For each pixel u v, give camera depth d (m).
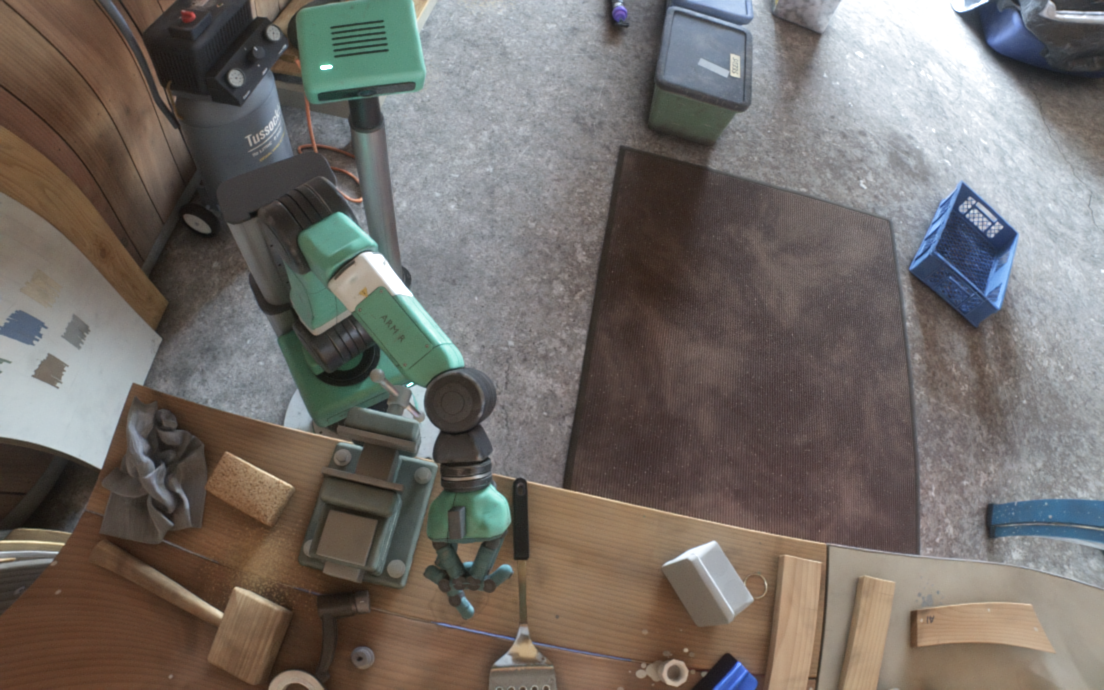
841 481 1.986
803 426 2.056
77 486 1.547
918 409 2.177
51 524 1.493
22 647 0.680
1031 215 2.899
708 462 1.938
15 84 1.202
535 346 2.027
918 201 2.704
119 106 1.456
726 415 2.025
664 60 2.391
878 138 2.860
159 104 1.501
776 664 0.810
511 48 2.683
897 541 1.918
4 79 1.189
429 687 0.745
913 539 1.930
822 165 2.682
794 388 2.119
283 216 0.699
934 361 2.293
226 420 0.855
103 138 1.430
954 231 2.666
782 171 2.616
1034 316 2.542
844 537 1.897
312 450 0.859
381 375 0.780
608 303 2.148
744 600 0.773
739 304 2.244
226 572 0.760
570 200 2.340
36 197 1.230
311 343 1.035
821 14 3.103
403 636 0.770
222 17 1.337
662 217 2.373
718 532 0.905
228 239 2.012
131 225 1.705
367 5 0.702
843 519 1.925
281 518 0.809
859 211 2.583
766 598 0.871
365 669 0.741
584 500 0.893
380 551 0.719
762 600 0.869
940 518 1.987
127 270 1.616
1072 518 1.675
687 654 0.818
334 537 0.704
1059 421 2.289
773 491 1.930
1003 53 3.603
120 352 1.601
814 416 2.081
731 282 2.284
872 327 2.304
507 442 1.860
